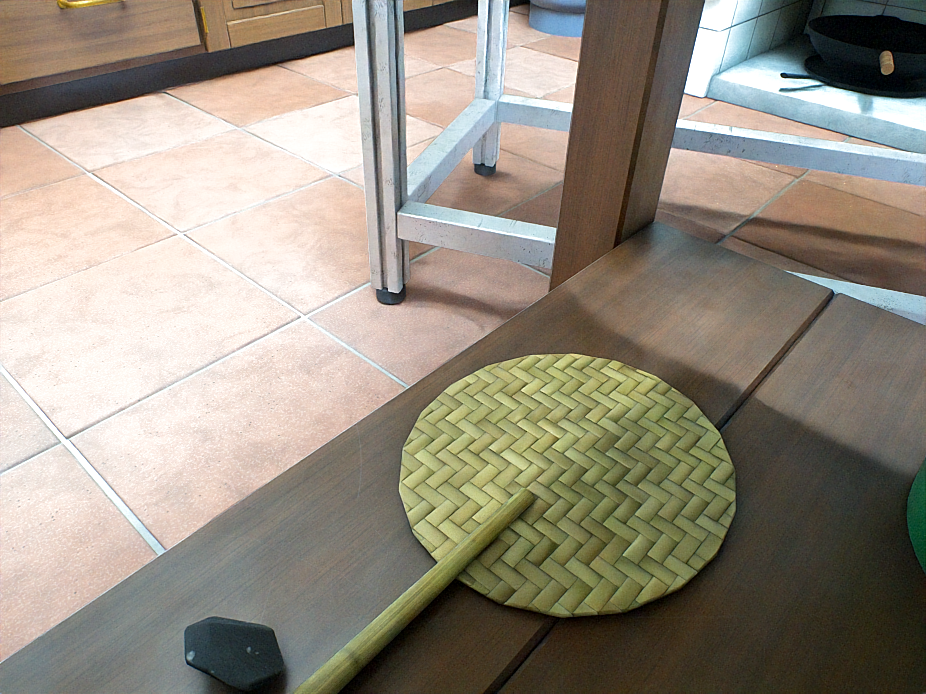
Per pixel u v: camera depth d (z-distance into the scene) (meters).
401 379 0.787
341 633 0.313
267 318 0.867
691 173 1.264
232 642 0.289
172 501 0.638
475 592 0.332
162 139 1.307
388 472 0.390
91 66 1.338
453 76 1.671
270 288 0.921
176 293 0.904
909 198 1.210
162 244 1.001
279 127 1.376
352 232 1.049
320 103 1.493
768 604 0.332
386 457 0.399
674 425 0.423
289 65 1.695
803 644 0.317
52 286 0.907
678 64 0.543
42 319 0.850
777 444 0.418
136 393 0.751
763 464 0.404
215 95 1.508
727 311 0.528
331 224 1.067
